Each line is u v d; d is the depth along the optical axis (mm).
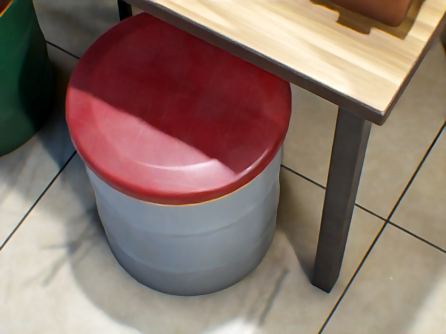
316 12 1324
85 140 1564
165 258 1760
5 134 2001
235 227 1701
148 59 1622
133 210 1627
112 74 1610
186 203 1541
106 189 1630
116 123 1568
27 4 1849
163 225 1640
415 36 1303
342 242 1729
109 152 1548
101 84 1602
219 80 1600
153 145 1548
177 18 1335
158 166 1532
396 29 1309
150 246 1731
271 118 1572
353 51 1294
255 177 1576
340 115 1376
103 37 1655
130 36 1644
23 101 1967
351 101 1265
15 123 1995
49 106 2091
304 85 1295
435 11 1321
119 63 1620
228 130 1557
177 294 1903
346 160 1465
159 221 1630
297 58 1291
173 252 1732
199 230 1655
